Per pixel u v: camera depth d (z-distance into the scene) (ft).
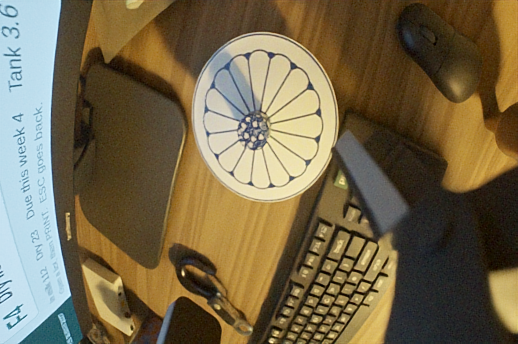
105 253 1.401
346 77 0.809
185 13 0.860
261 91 0.622
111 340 1.896
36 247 0.609
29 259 0.588
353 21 0.744
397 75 0.759
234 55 0.635
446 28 0.564
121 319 1.482
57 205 0.682
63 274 0.790
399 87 0.770
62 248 0.760
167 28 0.892
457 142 0.755
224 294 1.178
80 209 1.344
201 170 1.043
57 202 0.679
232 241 1.116
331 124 0.637
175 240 1.197
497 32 0.598
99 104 1.000
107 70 0.937
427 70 0.657
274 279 1.132
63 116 0.596
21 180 0.495
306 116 0.627
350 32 0.758
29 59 0.411
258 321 1.249
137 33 0.923
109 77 0.945
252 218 1.056
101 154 1.086
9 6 0.342
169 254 1.239
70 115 0.625
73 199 0.767
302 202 0.984
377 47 0.750
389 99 0.792
